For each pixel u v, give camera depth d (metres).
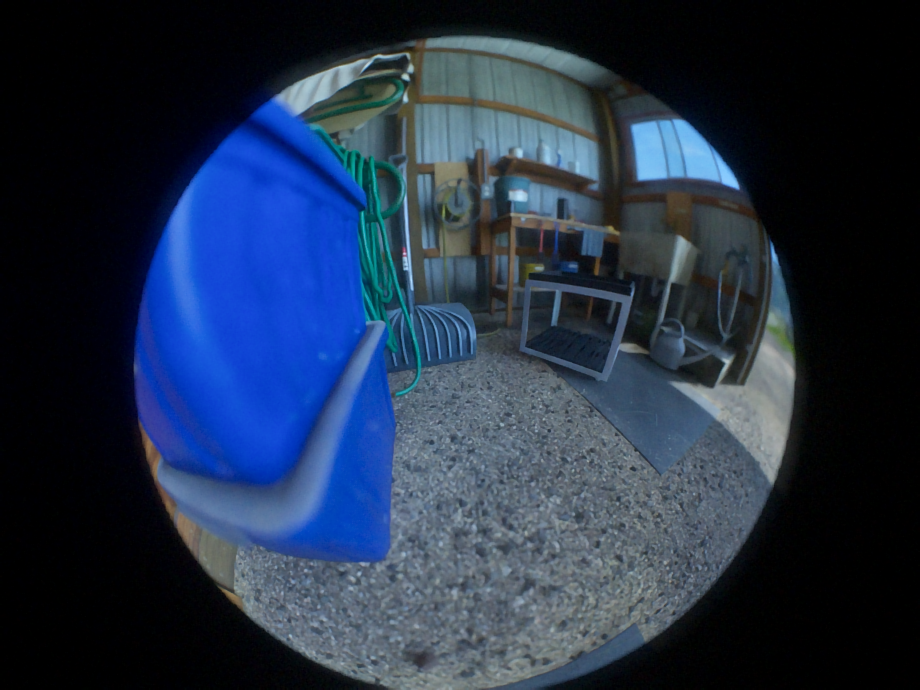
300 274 0.201
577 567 0.296
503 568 0.323
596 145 1.269
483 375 1.001
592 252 1.324
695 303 1.142
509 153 1.171
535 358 1.137
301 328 0.212
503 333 1.483
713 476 0.349
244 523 0.093
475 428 0.698
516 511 0.440
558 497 0.458
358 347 0.452
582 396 0.818
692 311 1.187
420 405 0.818
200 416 0.078
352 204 0.349
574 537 0.359
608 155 1.257
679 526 0.283
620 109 0.756
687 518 0.289
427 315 1.018
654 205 1.191
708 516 0.253
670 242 0.861
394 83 0.371
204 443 0.096
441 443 0.645
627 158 1.149
